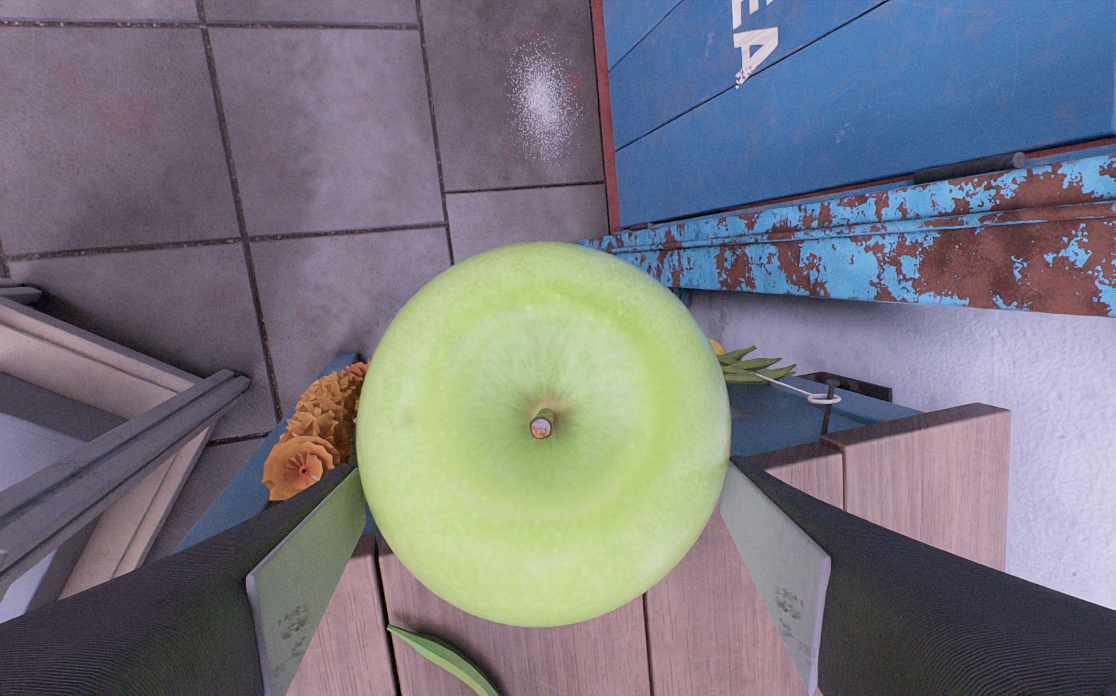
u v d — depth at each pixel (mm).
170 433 574
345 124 870
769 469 284
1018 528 368
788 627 88
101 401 701
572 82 957
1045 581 356
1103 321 307
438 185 920
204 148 824
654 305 99
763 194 587
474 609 98
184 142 816
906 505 312
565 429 102
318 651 232
